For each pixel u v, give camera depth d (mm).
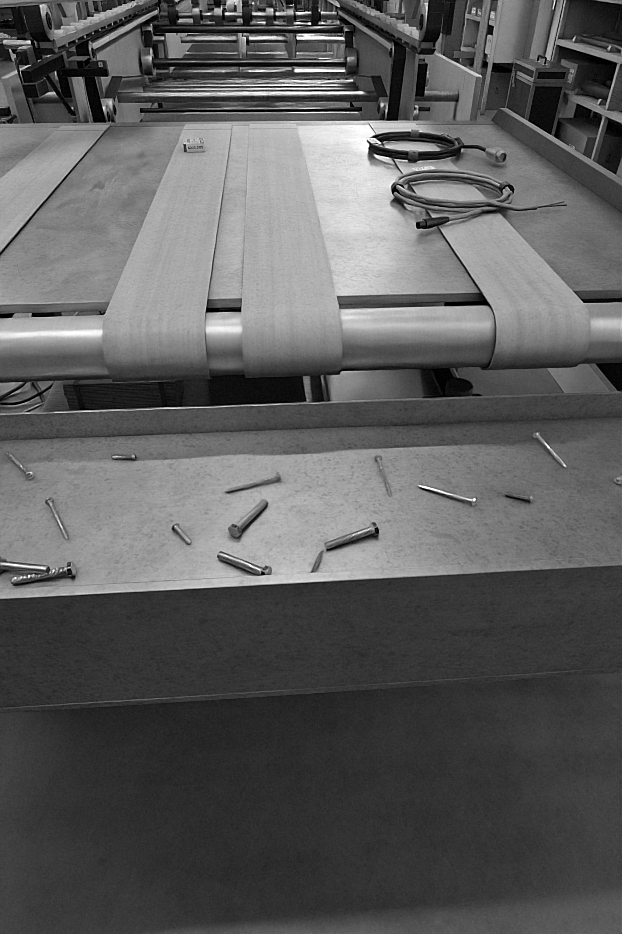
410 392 1573
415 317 671
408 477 656
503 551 575
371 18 2222
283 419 708
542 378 2066
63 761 1073
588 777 1060
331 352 663
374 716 1143
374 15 2208
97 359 650
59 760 1074
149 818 1004
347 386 1592
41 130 1353
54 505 617
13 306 684
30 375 660
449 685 1193
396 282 736
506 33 5106
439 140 1262
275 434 712
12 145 1245
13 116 2223
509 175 1105
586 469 669
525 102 3964
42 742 1098
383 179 1076
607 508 622
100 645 407
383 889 930
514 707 1159
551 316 676
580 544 583
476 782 1053
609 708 1159
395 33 1839
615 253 817
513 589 401
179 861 956
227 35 4377
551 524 603
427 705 1161
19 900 913
